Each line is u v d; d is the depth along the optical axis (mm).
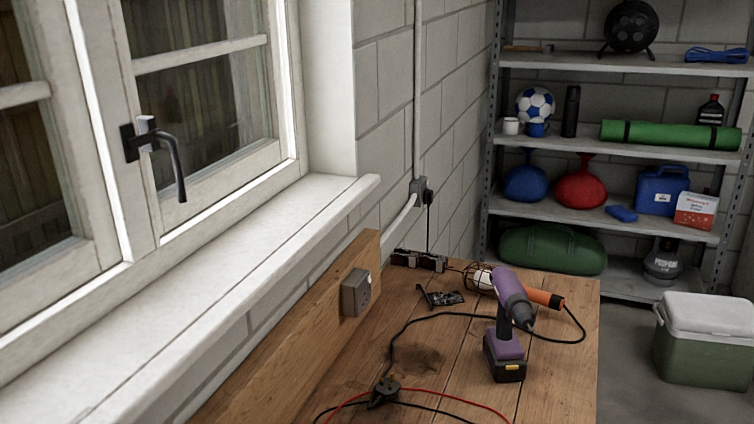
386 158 1610
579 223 2934
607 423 2296
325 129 1408
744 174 2561
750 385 2484
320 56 1336
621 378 2541
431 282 1619
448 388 1216
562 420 1125
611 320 2950
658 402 2399
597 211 3020
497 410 1154
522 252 3216
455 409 1158
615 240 3380
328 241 1302
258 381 979
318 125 1411
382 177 1599
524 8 3065
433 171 2143
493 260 3360
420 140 1917
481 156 3110
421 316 1464
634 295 2984
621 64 2596
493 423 1121
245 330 1011
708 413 2336
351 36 1289
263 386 998
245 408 949
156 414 810
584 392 1197
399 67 1610
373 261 1472
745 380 2412
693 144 2676
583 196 2981
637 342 2777
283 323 1107
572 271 3158
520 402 1173
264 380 999
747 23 2727
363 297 1306
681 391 2458
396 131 1664
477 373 1258
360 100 1371
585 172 3033
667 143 2715
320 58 1338
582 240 3140
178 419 860
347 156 1415
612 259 3346
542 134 2921
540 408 1156
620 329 2877
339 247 1369
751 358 2362
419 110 1780
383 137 1563
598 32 2979
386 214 1678
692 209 2783
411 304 1517
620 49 2675
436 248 2367
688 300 2506
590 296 1537
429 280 1632
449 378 1247
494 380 1228
